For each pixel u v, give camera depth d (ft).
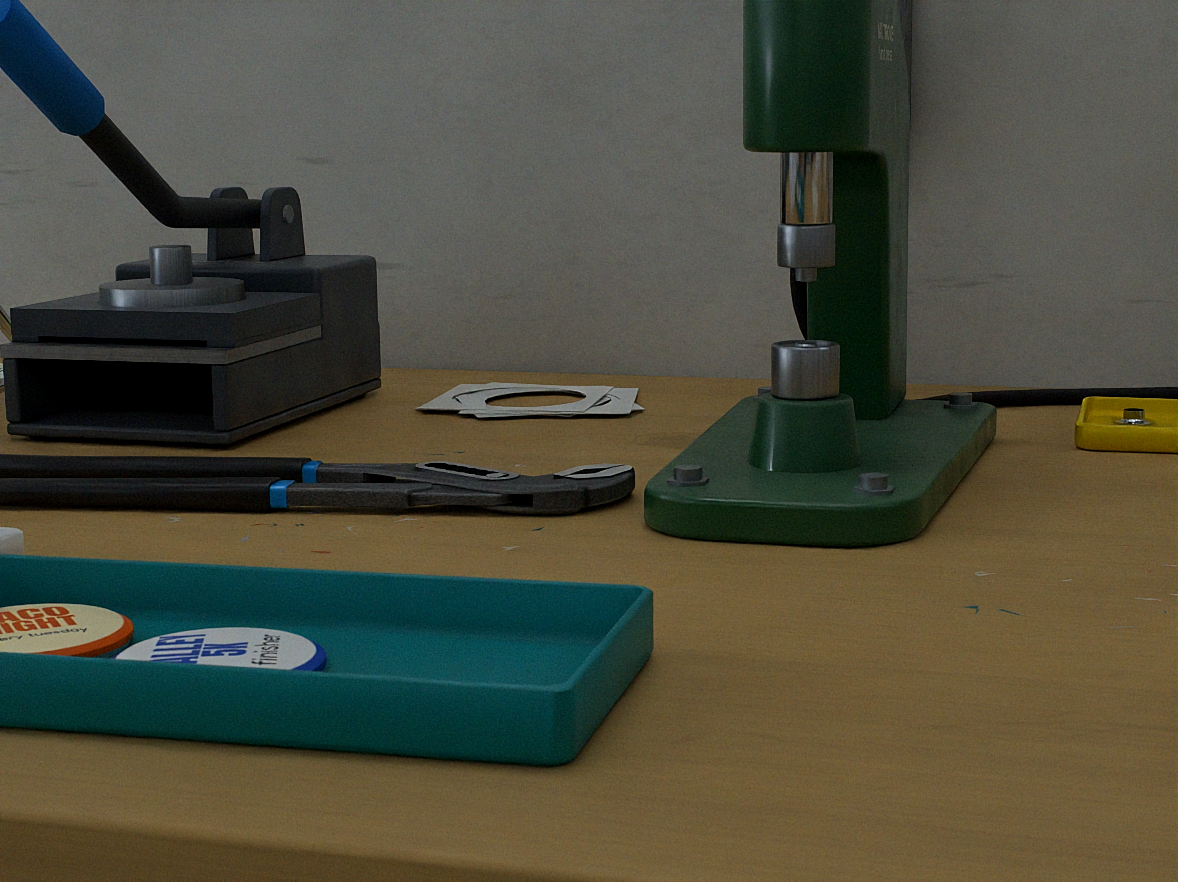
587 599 1.786
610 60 3.549
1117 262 3.349
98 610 1.839
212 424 2.928
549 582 1.795
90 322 2.930
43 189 3.937
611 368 3.648
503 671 1.706
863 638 1.832
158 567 1.887
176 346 2.896
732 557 2.163
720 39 3.484
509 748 1.485
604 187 3.593
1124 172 3.320
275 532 2.317
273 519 2.390
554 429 3.023
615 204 3.592
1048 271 3.385
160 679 1.547
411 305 3.745
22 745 1.553
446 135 3.666
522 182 3.638
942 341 3.459
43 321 2.953
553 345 3.674
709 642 1.825
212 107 3.797
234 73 3.771
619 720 1.598
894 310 2.759
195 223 3.090
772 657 1.773
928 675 1.712
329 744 1.522
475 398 3.285
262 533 2.313
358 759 1.510
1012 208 3.385
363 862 1.333
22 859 1.416
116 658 1.683
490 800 1.418
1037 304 3.400
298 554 2.202
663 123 3.540
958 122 3.387
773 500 2.215
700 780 1.455
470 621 1.818
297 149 3.760
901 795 1.418
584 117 3.582
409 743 1.504
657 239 3.580
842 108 2.296
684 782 1.451
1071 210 3.357
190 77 3.800
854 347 2.732
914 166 3.422
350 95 3.709
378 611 1.839
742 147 3.505
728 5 3.470
